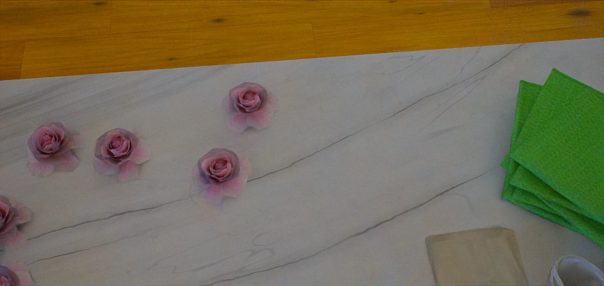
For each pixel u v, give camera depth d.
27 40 2.370
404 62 1.294
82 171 1.161
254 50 2.370
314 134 1.209
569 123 1.134
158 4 2.466
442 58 1.301
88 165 1.167
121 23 2.418
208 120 1.219
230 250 1.095
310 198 1.145
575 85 1.189
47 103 1.229
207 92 1.249
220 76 1.268
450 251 1.093
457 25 2.447
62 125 1.167
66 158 1.152
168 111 1.226
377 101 1.247
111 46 2.365
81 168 1.164
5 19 2.416
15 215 1.090
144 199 1.137
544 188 1.085
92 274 1.070
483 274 1.075
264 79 1.267
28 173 1.157
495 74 1.284
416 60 1.297
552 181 1.074
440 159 1.189
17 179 1.151
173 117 1.220
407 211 1.137
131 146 1.159
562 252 1.106
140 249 1.093
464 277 1.072
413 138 1.209
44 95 1.238
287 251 1.096
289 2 2.485
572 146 1.113
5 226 1.090
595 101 1.164
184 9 2.457
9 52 2.342
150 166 1.169
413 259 1.094
